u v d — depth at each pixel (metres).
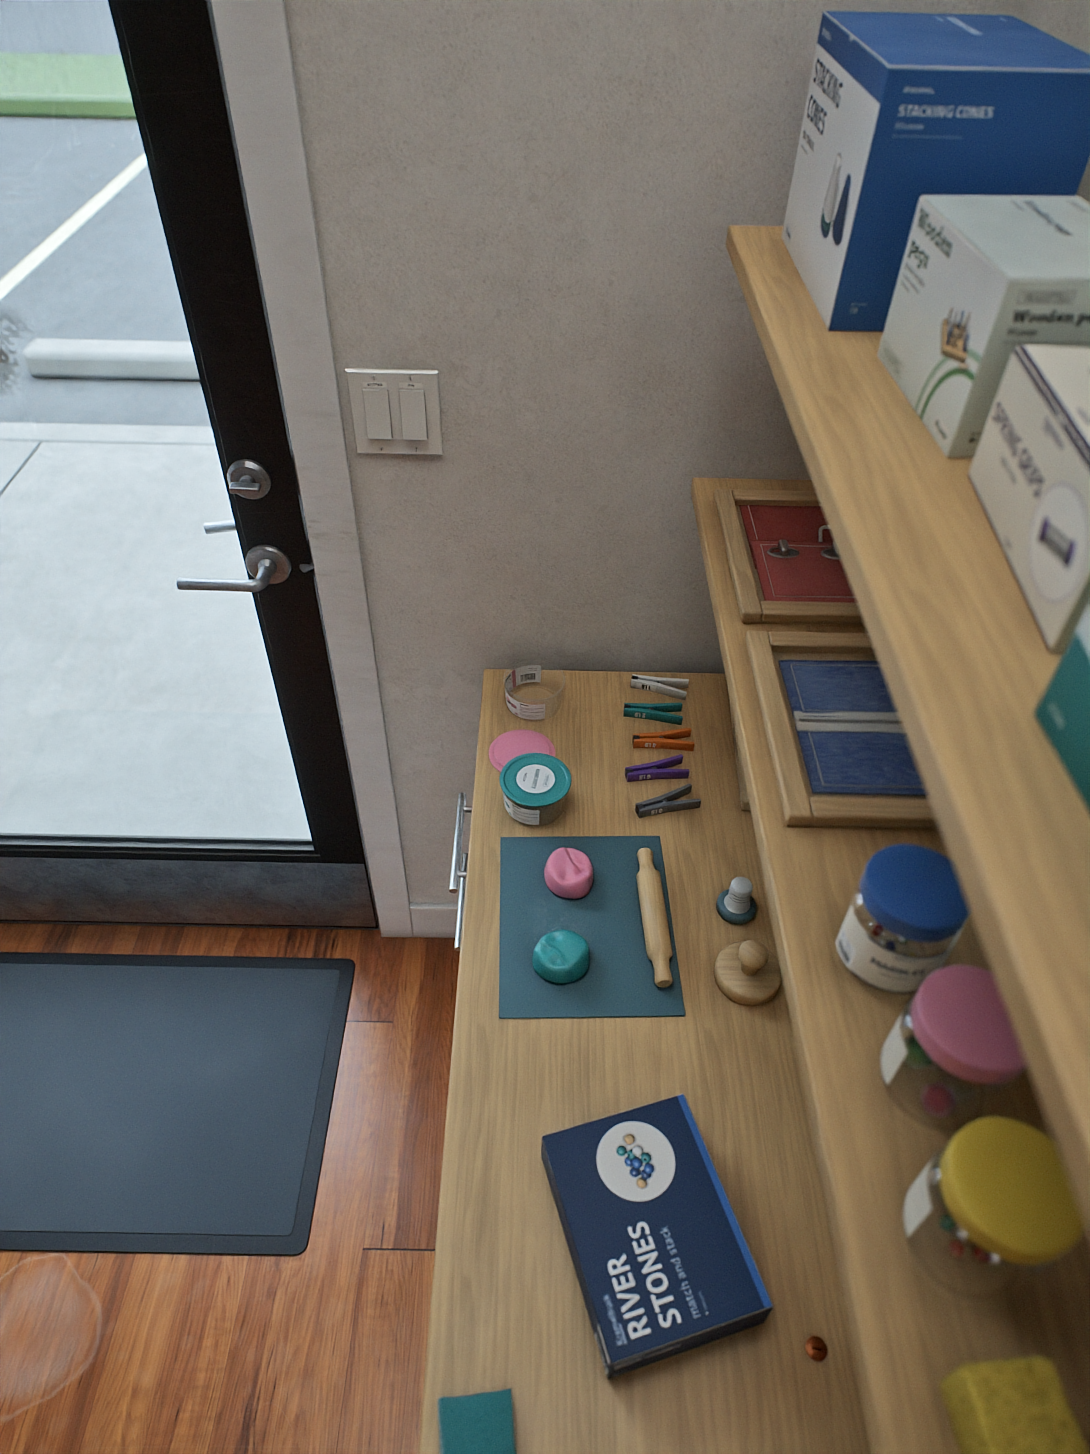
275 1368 1.506
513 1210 0.924
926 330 0.695
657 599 1.444
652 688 1.453
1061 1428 0.481
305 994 1.966
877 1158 0.619
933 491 0.635
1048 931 0.390
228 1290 1.583
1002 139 0.719
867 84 0.732
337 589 1.420
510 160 1.033
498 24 0.949
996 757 0.460
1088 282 0.586
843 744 0.878
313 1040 1.894
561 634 1.493
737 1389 0.823
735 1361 0.838
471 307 1.143
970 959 0.727
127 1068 1.847
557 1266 0.889
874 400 0.729
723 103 0.993
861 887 0.675
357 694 1.569
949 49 0.736
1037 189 0.743
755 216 1.069
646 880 1.168
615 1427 0.803
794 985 0.708
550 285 1.124
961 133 0.717
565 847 1.239
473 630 1.490
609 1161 0.909
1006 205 0.687
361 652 1.506
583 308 1.142
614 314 1.146
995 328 0.604
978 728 0.474
